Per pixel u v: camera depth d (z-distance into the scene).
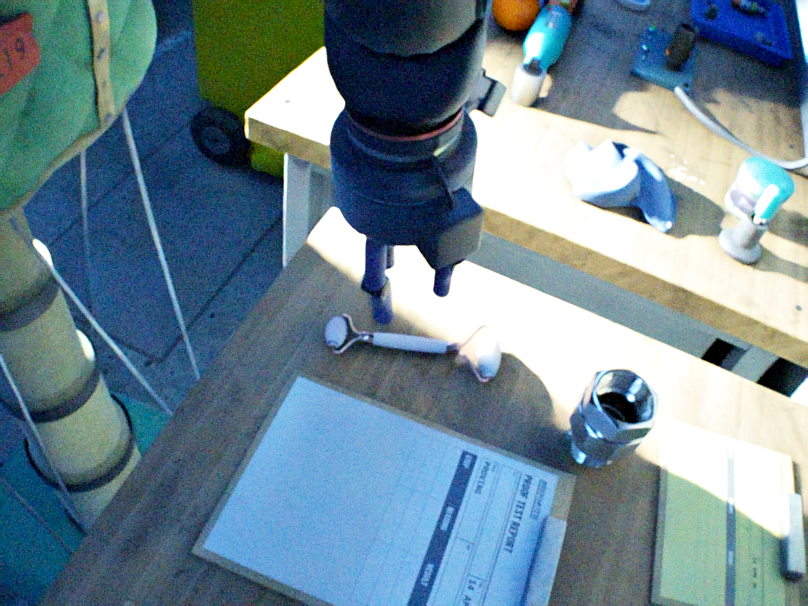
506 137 0.844
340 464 0.466
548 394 0.539
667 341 0.887
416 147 0.329
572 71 0.991
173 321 1.652
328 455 0.468
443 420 0.507
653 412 0.457
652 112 0.957
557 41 0.938
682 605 0.437
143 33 0.527
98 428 0.898
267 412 0.485
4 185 0.440
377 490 0.458
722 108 1.014
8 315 0.659
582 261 0.756
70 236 1.767
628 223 0.776
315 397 0.497
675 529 0.475
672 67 1.028
